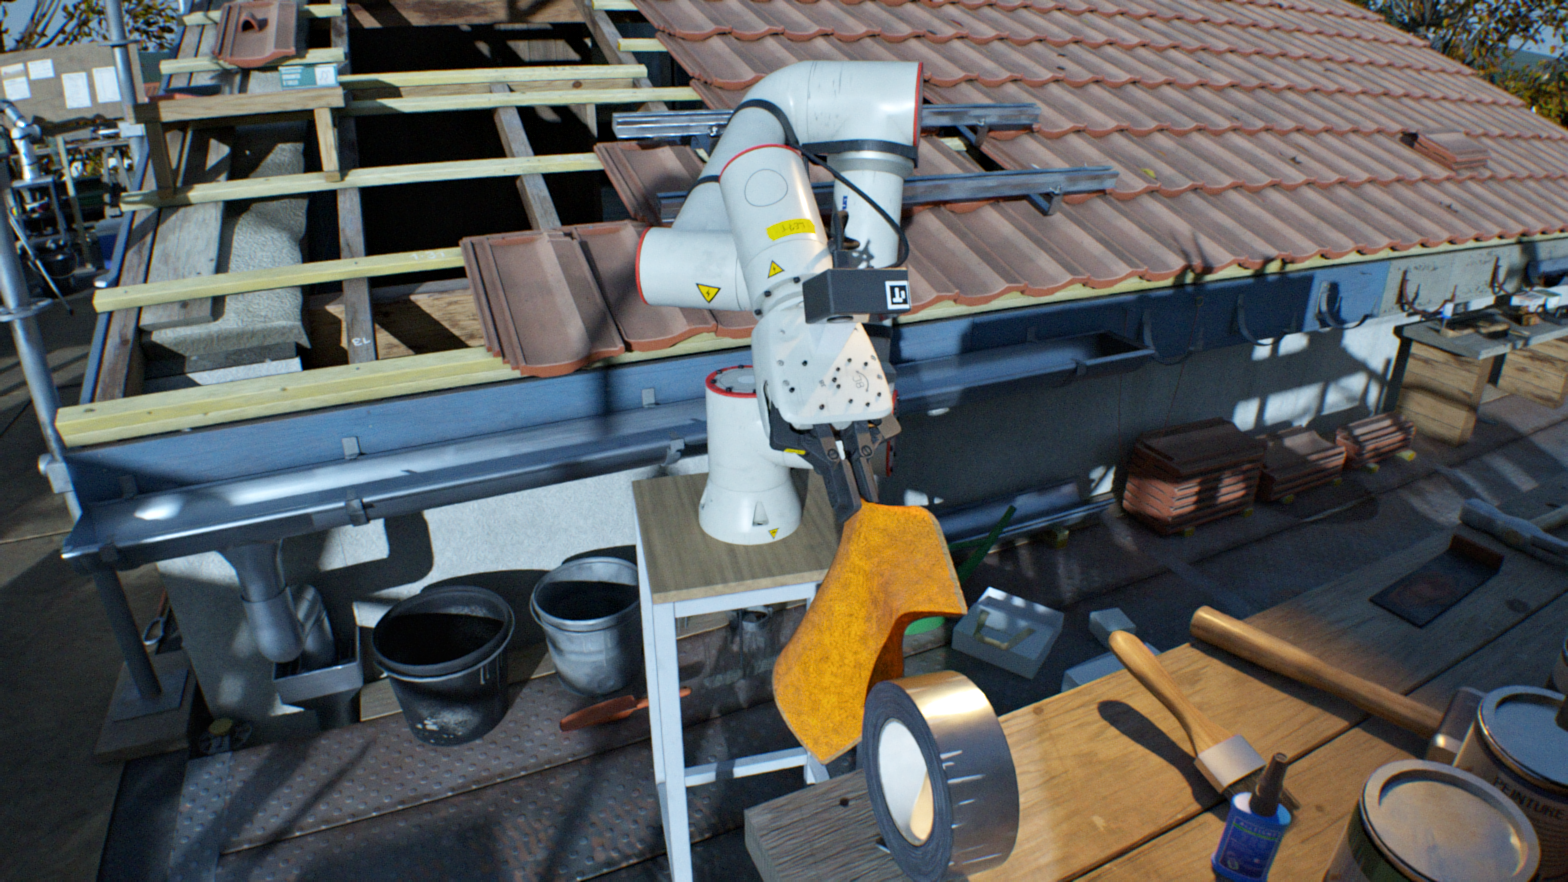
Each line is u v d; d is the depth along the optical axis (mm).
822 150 1096
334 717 1882
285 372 1682
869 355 691
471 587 1933
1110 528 2651
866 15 3268
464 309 1927
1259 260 2333
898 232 1006
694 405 1770
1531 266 3125
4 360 4086
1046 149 2602
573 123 4911
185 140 1976
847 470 641
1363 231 2630
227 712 1873
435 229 4800
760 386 677
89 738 1738
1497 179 3384
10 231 1420
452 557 1980
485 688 1785
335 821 1601
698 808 1664
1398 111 3699
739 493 1153
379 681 1986
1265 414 3130
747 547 1157
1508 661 756
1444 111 3939
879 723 596
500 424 1625
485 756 1779
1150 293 2237
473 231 4892
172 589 1728
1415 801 478
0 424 3321
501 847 1566
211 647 1806
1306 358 3122
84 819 1533
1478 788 478
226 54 2312
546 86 2557
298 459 1488
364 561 1893
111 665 1970
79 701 1844
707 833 1609
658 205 1832
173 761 1713
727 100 2500
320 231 2569
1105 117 2850
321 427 1486
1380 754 660
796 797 639
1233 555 2502
